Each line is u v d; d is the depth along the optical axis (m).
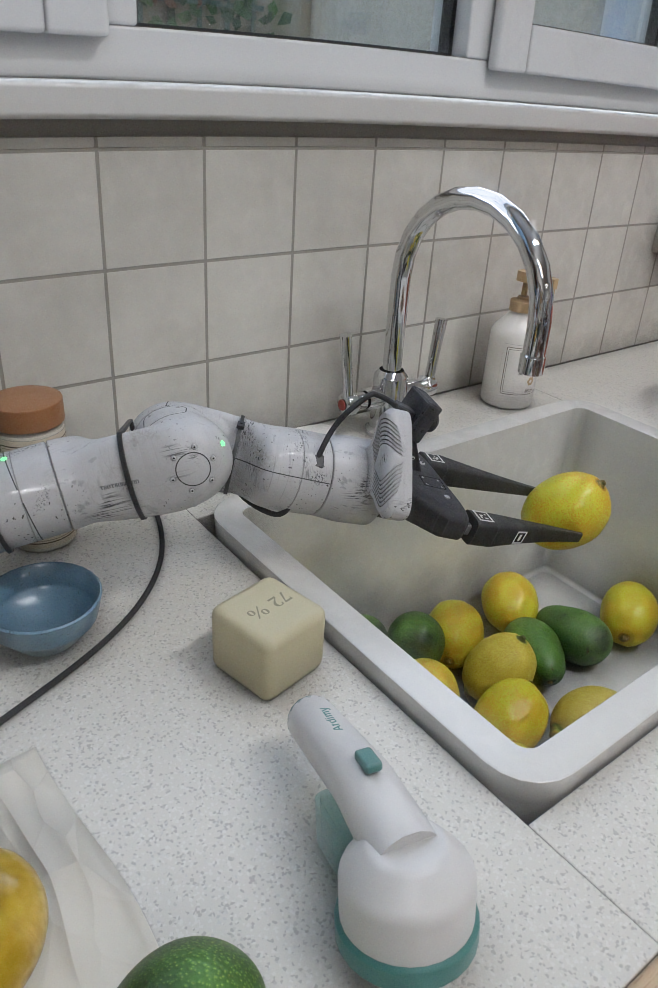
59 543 0.672
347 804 0.377
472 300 1.030
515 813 0.474
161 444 0.532
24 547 0.665
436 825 0.365
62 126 0.635
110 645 0.567
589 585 1.076
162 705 0.517
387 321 0.872
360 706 0.527
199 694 0.528
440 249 0.954
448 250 0.963
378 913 0.332
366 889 0.339
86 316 0.714
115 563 0.662
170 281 0.751
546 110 0.931
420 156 0.871
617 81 1.137
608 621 0.962
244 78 0.809
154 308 0.753
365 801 0.369
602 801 0.465
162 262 0.737
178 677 0.542
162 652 0.564
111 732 0.493
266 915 0.389
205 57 0.774
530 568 1.113
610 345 1.290
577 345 1.229
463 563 0.998
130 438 0.533
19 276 0.660
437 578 0.975
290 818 0.443
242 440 0.614
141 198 0.697
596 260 1.163
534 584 1.094
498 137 0.942
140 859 0.413
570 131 0.976
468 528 0.645
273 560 0.652
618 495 1.002
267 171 0.763
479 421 0.989
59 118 0.607
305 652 0.532
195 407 0.605
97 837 0.423
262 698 0.523
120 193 0.683
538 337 0.707
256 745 0.491
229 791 0.457
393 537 0.885
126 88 0.625
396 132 0.846
